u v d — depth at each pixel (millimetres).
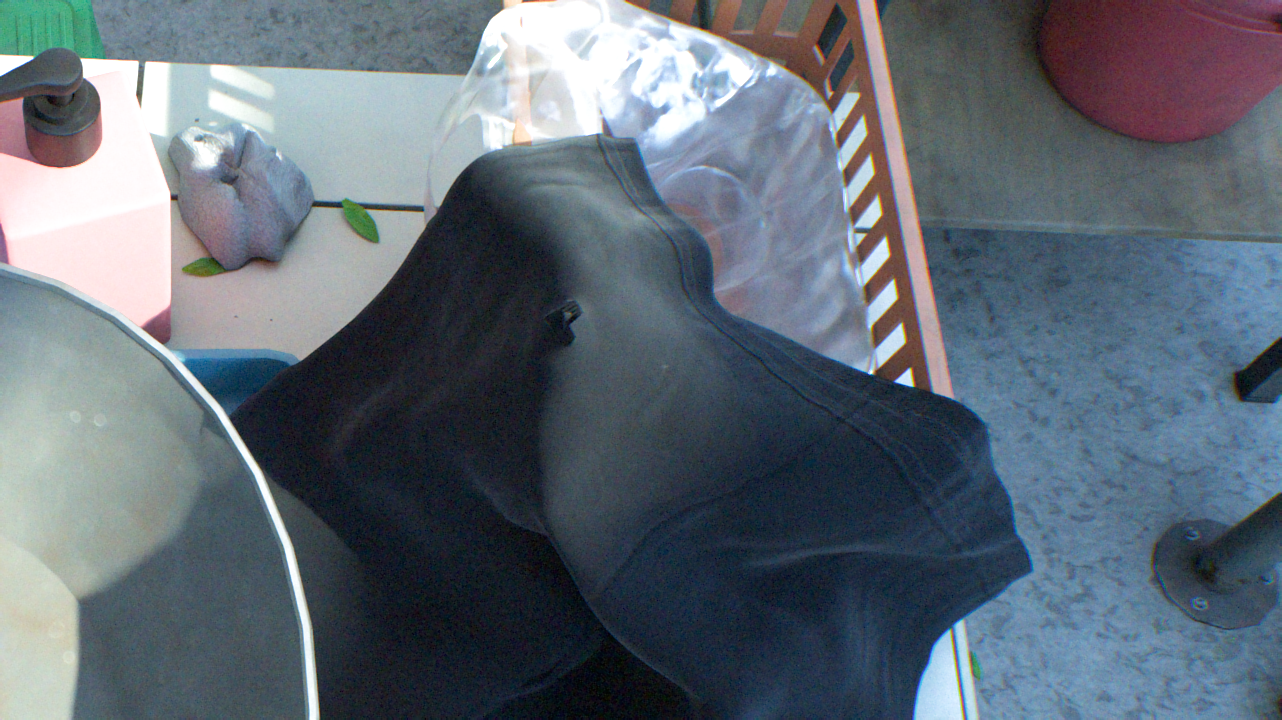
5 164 757
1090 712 1584
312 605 761
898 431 676
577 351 667
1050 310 1777
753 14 1658
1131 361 1747
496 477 703
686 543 697
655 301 692
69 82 709
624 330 673
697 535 696
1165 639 1614
